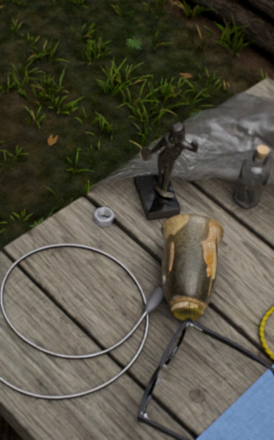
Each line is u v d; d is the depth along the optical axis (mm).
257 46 2437
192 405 822
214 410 821
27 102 2169
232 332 889
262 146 955
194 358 860
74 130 2120
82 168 2030
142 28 2471
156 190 992
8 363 824
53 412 794
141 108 2215
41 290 905
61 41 2372
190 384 838
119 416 801
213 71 2372
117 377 828
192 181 1043
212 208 1011
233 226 996
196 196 1022
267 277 949
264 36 2389
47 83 2201
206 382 842
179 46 2434
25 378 816
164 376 841
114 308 890
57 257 927
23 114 2135
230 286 932
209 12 2516
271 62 2446
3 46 2321
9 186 1955
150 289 914
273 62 2448
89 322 873
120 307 892
